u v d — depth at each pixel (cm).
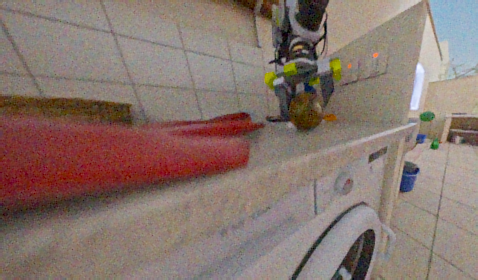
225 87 53.1
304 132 21.9
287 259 19.7
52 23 29.4
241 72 55.9
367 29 114.9
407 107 40.6
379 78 44.2
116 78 36.1
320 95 72.6
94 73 33.8
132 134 6.0
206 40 46.8
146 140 6.1
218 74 50.9
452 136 324.8
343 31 94.8
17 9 26.9
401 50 37.6
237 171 7.1
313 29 21.5
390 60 40.5
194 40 44.8
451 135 329.8
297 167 9.1
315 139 15.8
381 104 45.1
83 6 31.3
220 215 6.3
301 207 19.1
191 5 43.3
